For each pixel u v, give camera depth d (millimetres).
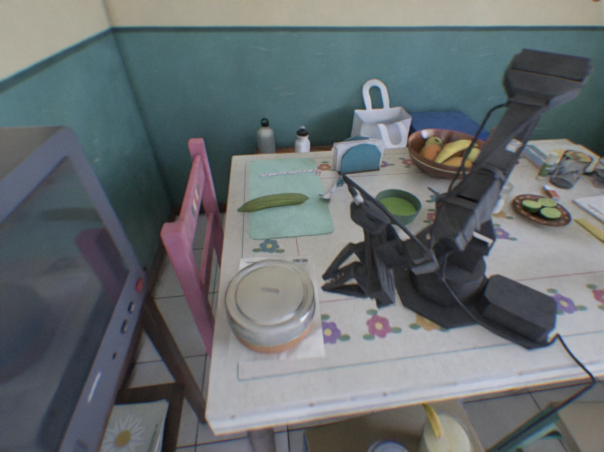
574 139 2053
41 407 305
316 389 494
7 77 762
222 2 1321
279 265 582
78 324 371
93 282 407
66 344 347
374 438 704
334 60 1532
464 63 1631
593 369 576
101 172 1156
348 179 390
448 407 756
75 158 393
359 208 402
